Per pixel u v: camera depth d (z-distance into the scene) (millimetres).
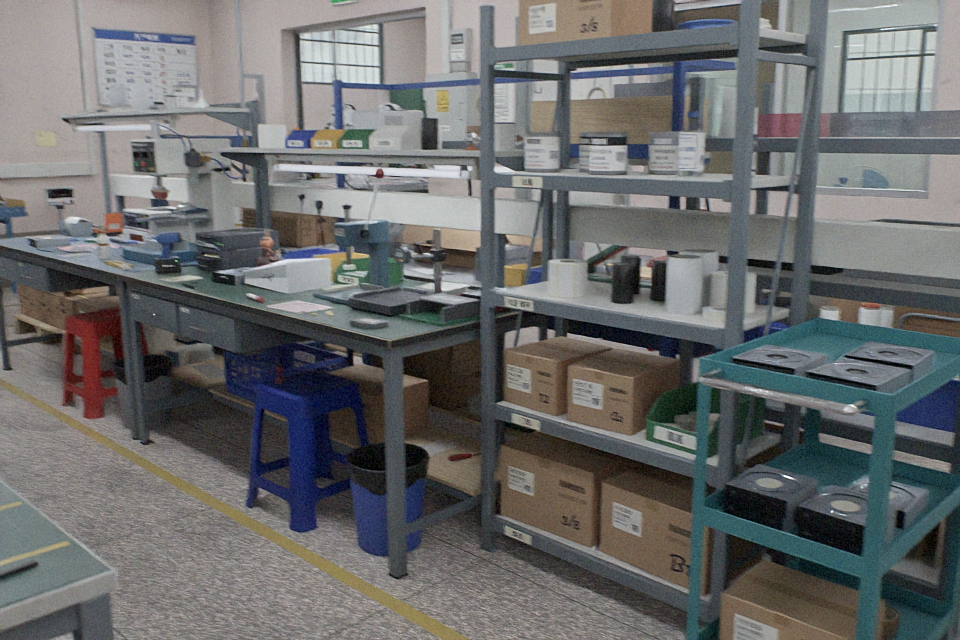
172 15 8702
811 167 2300
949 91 4282
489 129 2602
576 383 2559
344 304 3030
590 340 5780
